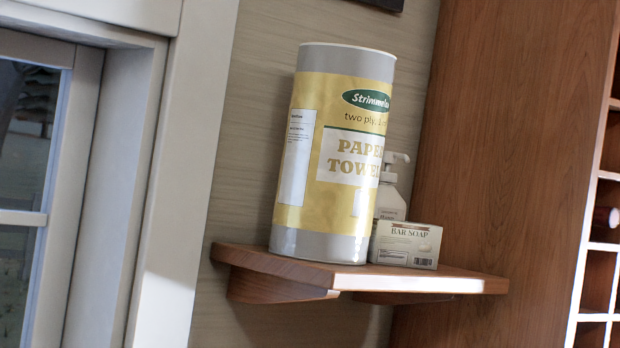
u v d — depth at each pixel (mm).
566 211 1321
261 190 1322
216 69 1227
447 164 1480
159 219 1192
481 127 1441
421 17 1505
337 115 1176
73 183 1253
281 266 1166
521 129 1389
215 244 1264
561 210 1327
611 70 1308
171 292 1215
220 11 1222
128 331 1191
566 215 1320
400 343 1508
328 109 1178
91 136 1264
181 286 1224
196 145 1218
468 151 1454
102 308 1206
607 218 1338
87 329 1226
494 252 1399
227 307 1303
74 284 1261
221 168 1273
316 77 1186
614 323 1478
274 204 1341
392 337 1521
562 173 1332
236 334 1318
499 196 1404
